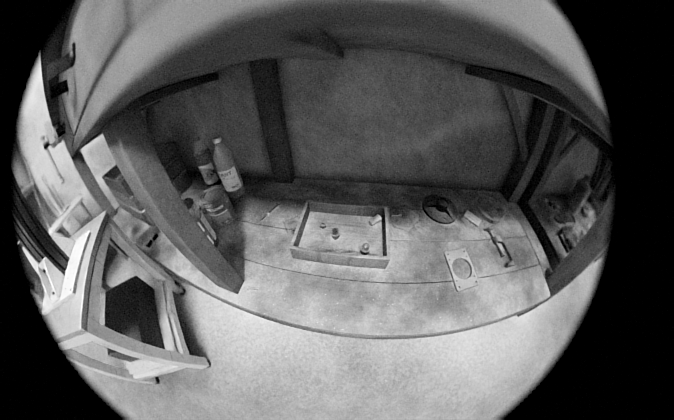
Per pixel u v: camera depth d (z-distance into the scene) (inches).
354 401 9.28
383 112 21.73
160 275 17.06
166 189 8.27
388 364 12.57
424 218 20.96
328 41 7.75
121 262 23.46
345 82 20.56
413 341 14.20
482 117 17.23
